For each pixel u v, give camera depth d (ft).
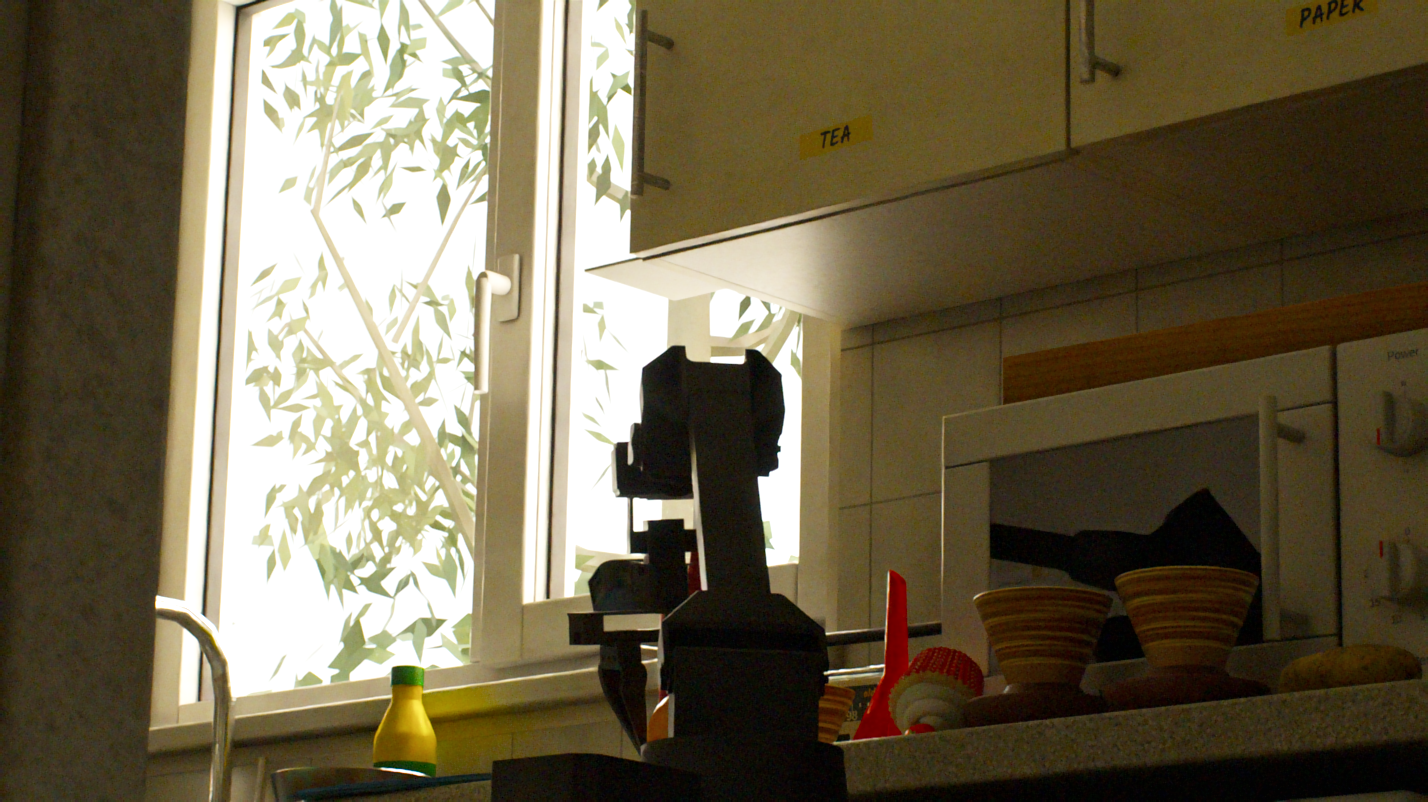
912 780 7.964
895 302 10.684
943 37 9.605
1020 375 8.712
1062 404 8.460
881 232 9.982
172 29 3.733
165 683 13.443
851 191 9.726
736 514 7.485
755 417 7.864
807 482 11.334
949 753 7.907
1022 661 8.016
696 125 10.182
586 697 11.376
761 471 8.017
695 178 10.144
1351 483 7.870
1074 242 10.034
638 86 10.170
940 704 8.193
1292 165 9.310
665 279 10.812
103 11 3.667
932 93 9.594
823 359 11.387
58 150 3.597
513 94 12.632
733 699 7.069
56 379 3.553
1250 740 7.376
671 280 10.821
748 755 6.895
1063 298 10.433
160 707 13.436
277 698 12.989
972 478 8.604
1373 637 7.757
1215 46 8.978
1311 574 7.895
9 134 3.612
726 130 10.096
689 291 10.936
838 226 9.935
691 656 7.079
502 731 11.714
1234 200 9.617
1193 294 10.117
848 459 10.883
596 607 9.245
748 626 7.183
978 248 10.113
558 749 11.491
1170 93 9.046
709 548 7.387
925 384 10.730
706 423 7.721
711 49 10.199
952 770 7.892
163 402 3.651
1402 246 9.672
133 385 3.625
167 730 12.758
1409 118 8.920
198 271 13.782
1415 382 7.807
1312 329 8.191
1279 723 7.336
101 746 3.529
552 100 12.591
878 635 10.180
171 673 13.430
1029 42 9.396
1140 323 10.225
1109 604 8.079
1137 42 9.150
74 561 3.537
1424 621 7.678
